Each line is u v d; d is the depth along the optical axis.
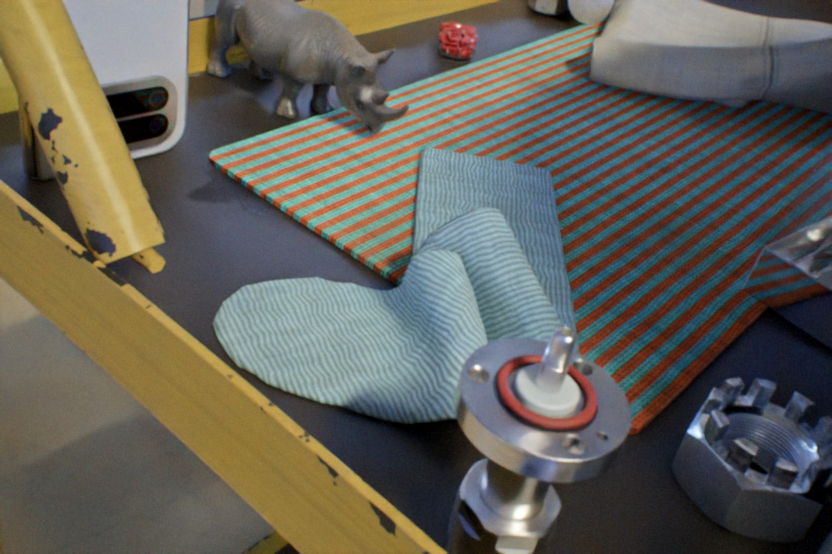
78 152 0.336
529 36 0.693
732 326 0.424
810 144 0.605
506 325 0.369
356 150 0.498
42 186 0.425
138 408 1.351
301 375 0.348
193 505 1.230
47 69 0.333
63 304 0.364
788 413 0.345
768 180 0.553
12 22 0.331
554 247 0.446
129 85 0.428
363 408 0.341
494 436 0.242
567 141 0.551
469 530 0.277
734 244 0.485
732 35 0.718
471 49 0.630
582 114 0.586
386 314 0.386
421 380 0.348
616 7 0.728
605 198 0.502
